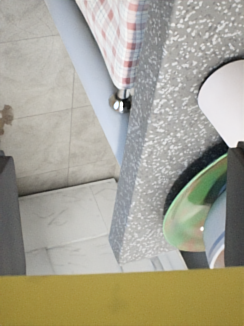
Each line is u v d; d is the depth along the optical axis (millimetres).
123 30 565
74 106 1715
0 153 110
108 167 2039
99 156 1966
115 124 641
